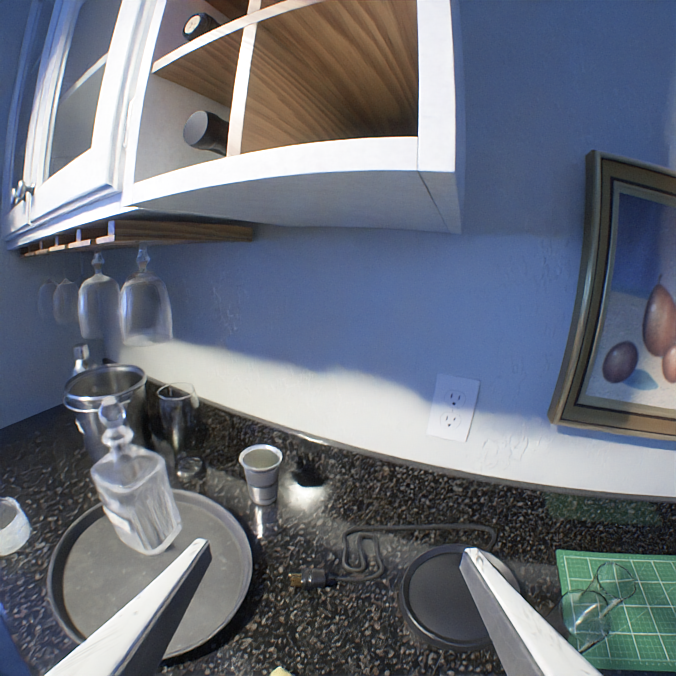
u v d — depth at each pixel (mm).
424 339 474
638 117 250
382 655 258
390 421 530
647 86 226
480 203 393
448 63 109
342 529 478
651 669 144
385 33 151
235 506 508
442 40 105
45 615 205
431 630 280
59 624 203
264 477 494
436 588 344
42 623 193
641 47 206
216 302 623
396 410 520
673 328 286
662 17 170
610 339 338
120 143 222
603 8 208
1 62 325
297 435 592
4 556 251
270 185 181
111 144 219
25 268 585
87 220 287
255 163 161
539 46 280
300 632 289
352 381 541
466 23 310
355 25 145
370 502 546
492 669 218
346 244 488
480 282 421
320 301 529
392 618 312
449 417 480
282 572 383
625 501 359
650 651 164
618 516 367
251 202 250
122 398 501
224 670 221
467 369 457
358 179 159
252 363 621
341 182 169
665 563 278
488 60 321
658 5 165
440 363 473
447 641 256
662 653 155
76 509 404
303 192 204
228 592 332
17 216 384
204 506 483
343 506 534
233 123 164
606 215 296
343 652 263
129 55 191
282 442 613
